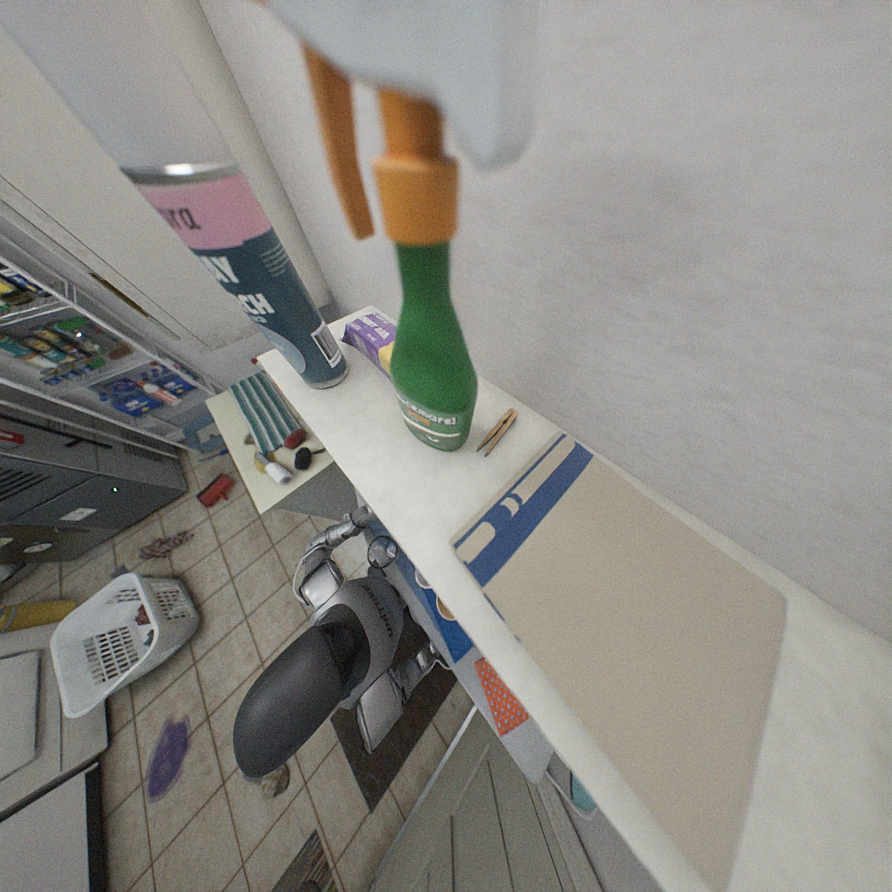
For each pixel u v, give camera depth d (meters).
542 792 0.592
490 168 0.053
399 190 0.065
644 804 0.098
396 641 0.472
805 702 0.123
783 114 0.069
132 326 1.360
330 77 0.063
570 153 0.105
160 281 0.304
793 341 0.094
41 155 0.210
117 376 1.462
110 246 0.263
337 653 0.355
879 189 0.066
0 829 0.757
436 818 0.820
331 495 1.007
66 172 0.222
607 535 0.157
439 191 0.066
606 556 0.150
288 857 0.872
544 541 0.155
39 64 0.085
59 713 0.965
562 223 0.124
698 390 0.127
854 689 0.126
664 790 0.099
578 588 0.140
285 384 0.262
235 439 0.895
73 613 1.084
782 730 0.118
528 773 0.469
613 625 0.130
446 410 0.144
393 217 0.071
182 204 0.118
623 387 0.156
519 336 0.193
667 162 0.088
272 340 0.199
